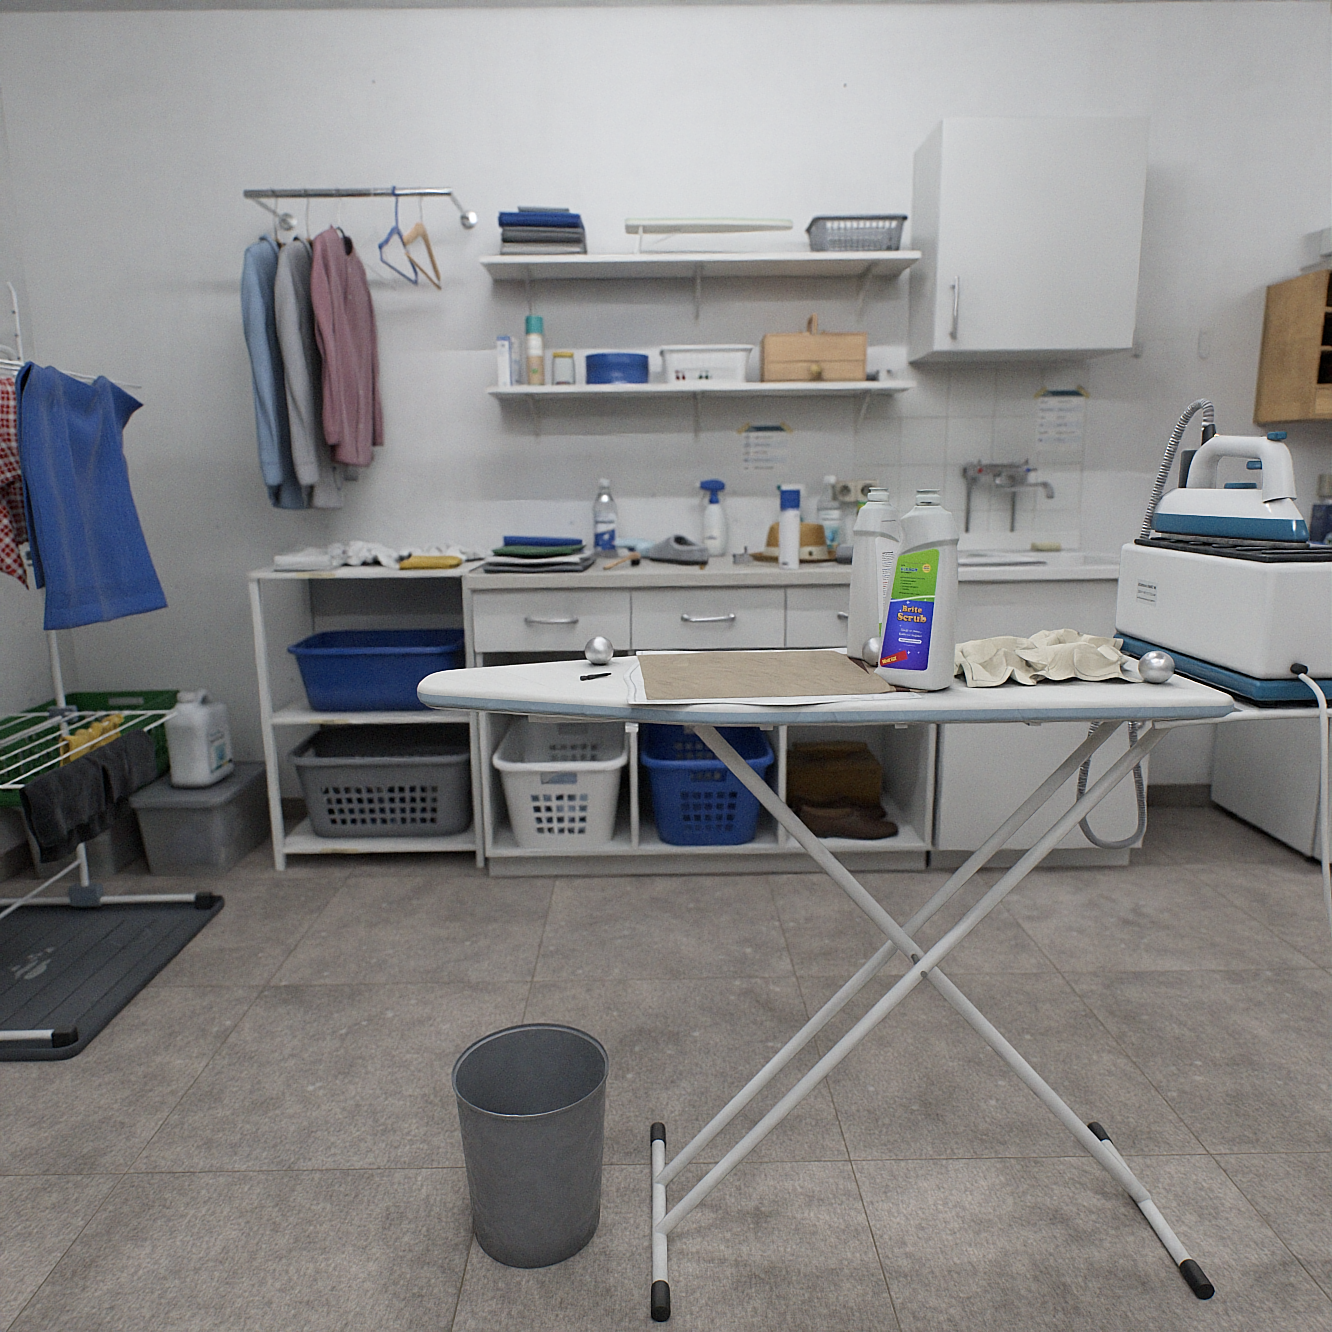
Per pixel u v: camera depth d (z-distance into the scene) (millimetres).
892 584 1241
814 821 2852
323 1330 1337
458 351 3067
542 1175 1397
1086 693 1217
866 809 2991
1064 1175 1614
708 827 2944
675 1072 1906
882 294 3047
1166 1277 1407
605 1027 2065
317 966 2339
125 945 2447
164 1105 1824
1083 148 2692
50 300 3026
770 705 1184
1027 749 2738
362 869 2919
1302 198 3005
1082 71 2930
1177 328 3072
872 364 3088
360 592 3211
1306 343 2873
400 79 2915
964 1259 1444
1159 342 3083
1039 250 2743
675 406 3106
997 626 2669
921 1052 1962
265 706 2820
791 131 2954
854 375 2862
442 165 2962
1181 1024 2049
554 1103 1608
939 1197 1568
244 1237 1503
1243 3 2898
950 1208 1545
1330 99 2952
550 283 3031
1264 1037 1999
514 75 2916
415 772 2910
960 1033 2027
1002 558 2726
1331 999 2139
